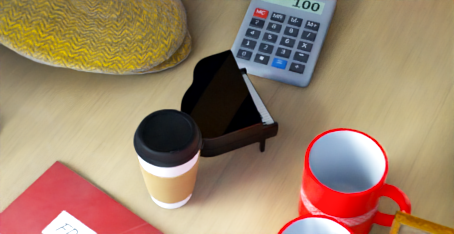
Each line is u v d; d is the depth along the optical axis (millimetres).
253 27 1059
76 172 944
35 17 997
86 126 983
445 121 994
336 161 906
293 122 990
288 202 924
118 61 998
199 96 919
